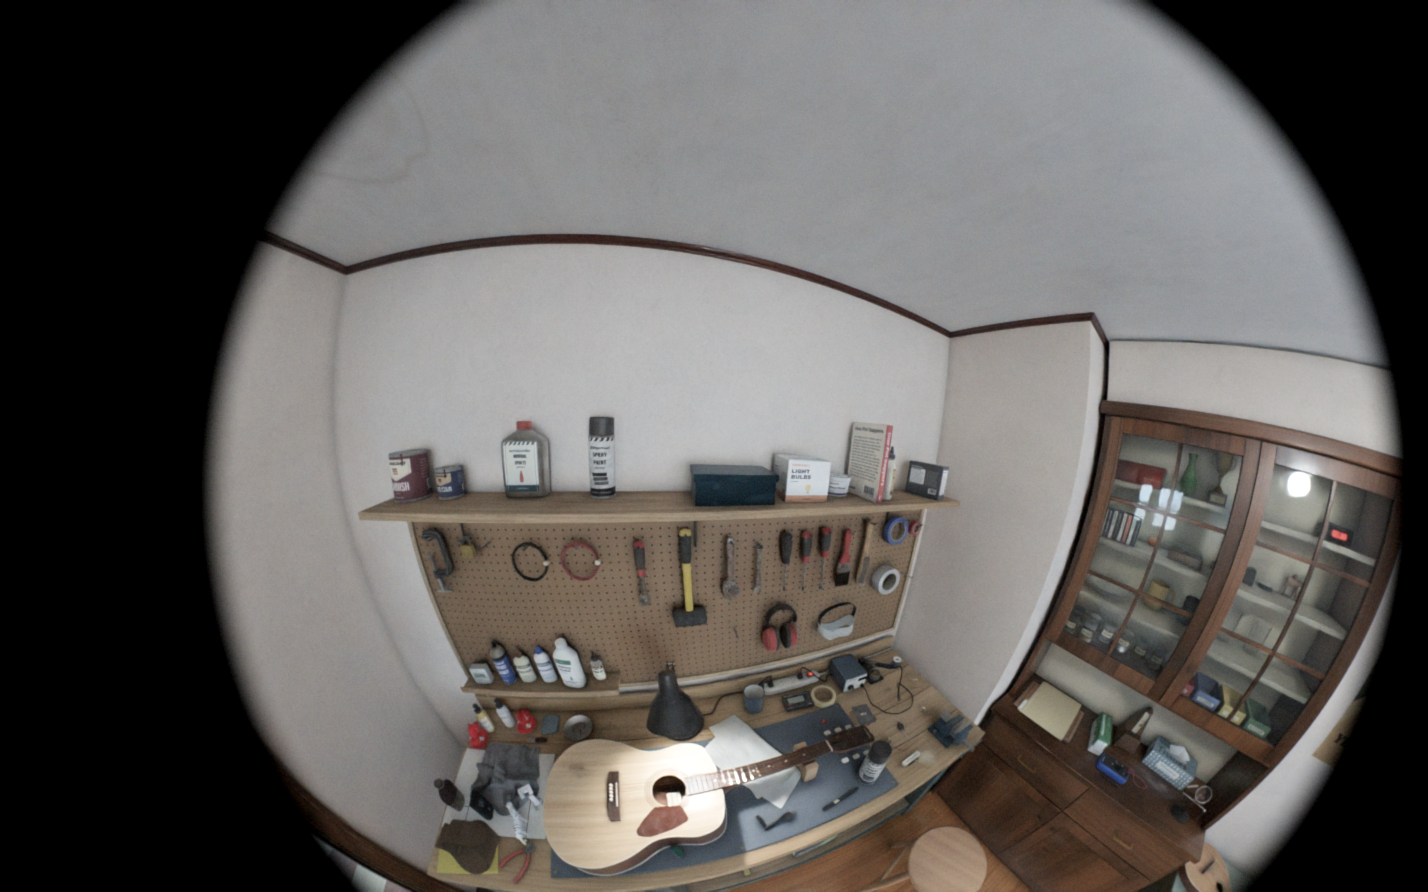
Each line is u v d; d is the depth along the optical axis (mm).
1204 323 294
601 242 518
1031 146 188
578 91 120
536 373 550
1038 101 113
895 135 252
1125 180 150
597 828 340
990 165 257
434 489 457
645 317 640
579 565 672
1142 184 135
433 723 428
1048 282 520
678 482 792
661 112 203
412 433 393
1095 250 333
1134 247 261
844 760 692
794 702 983
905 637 1354
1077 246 350
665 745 721
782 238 599
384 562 371
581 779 450
